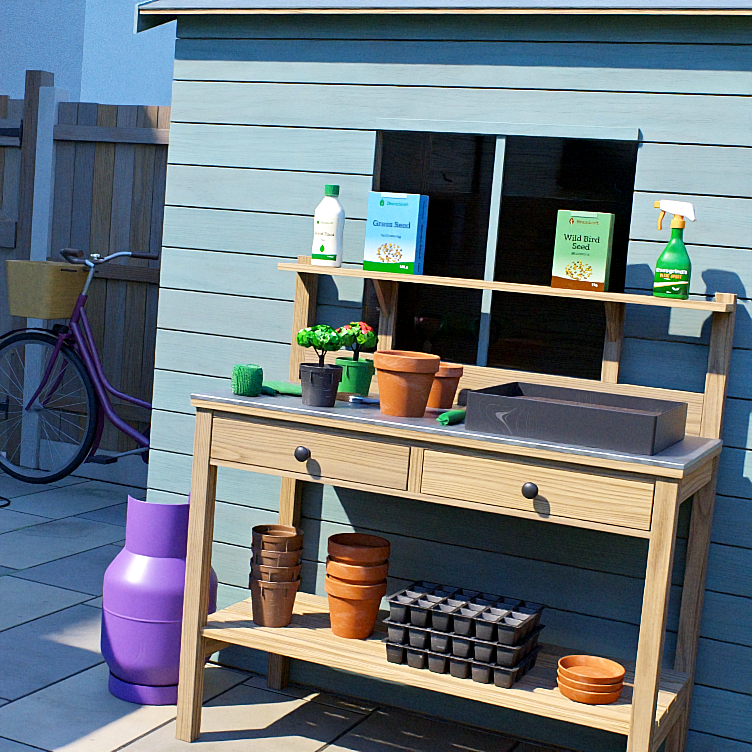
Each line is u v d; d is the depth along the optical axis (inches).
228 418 118.32
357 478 113.07
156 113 232.15
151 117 232.65
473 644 113.64
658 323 121.18
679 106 119.00
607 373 121.13
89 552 189.45
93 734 122.54
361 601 120.96
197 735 123.46
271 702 134.89
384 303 128.83
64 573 177.16
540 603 127.97
